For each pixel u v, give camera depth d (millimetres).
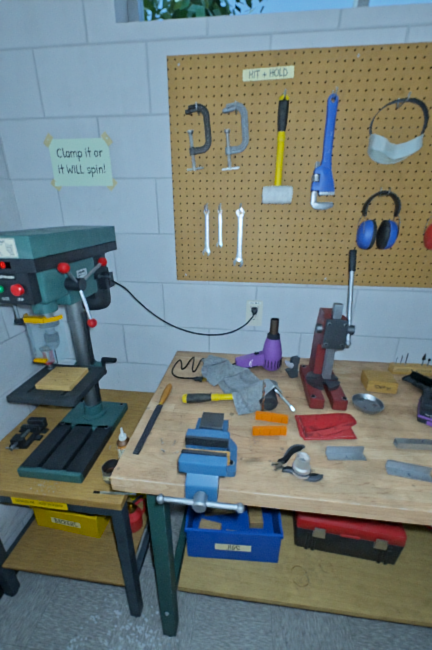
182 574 1094
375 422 894
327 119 916
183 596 1206
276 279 1150
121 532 945
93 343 1394
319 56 883
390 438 832
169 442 814
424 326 1178
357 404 971
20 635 1092
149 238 1176
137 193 1117
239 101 949
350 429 851
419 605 1009
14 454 1073
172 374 1151
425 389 943
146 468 732
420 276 1083
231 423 888
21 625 1119
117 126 1040
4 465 1027
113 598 1199
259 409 938
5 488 942
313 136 960
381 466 740
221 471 598
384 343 1224
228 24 901
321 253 1094
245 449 792
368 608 1001
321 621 1134
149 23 922
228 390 1043
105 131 1051
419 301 1143
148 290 1260
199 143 1007
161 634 1097
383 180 983
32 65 1001
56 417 1266
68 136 1071
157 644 1072
